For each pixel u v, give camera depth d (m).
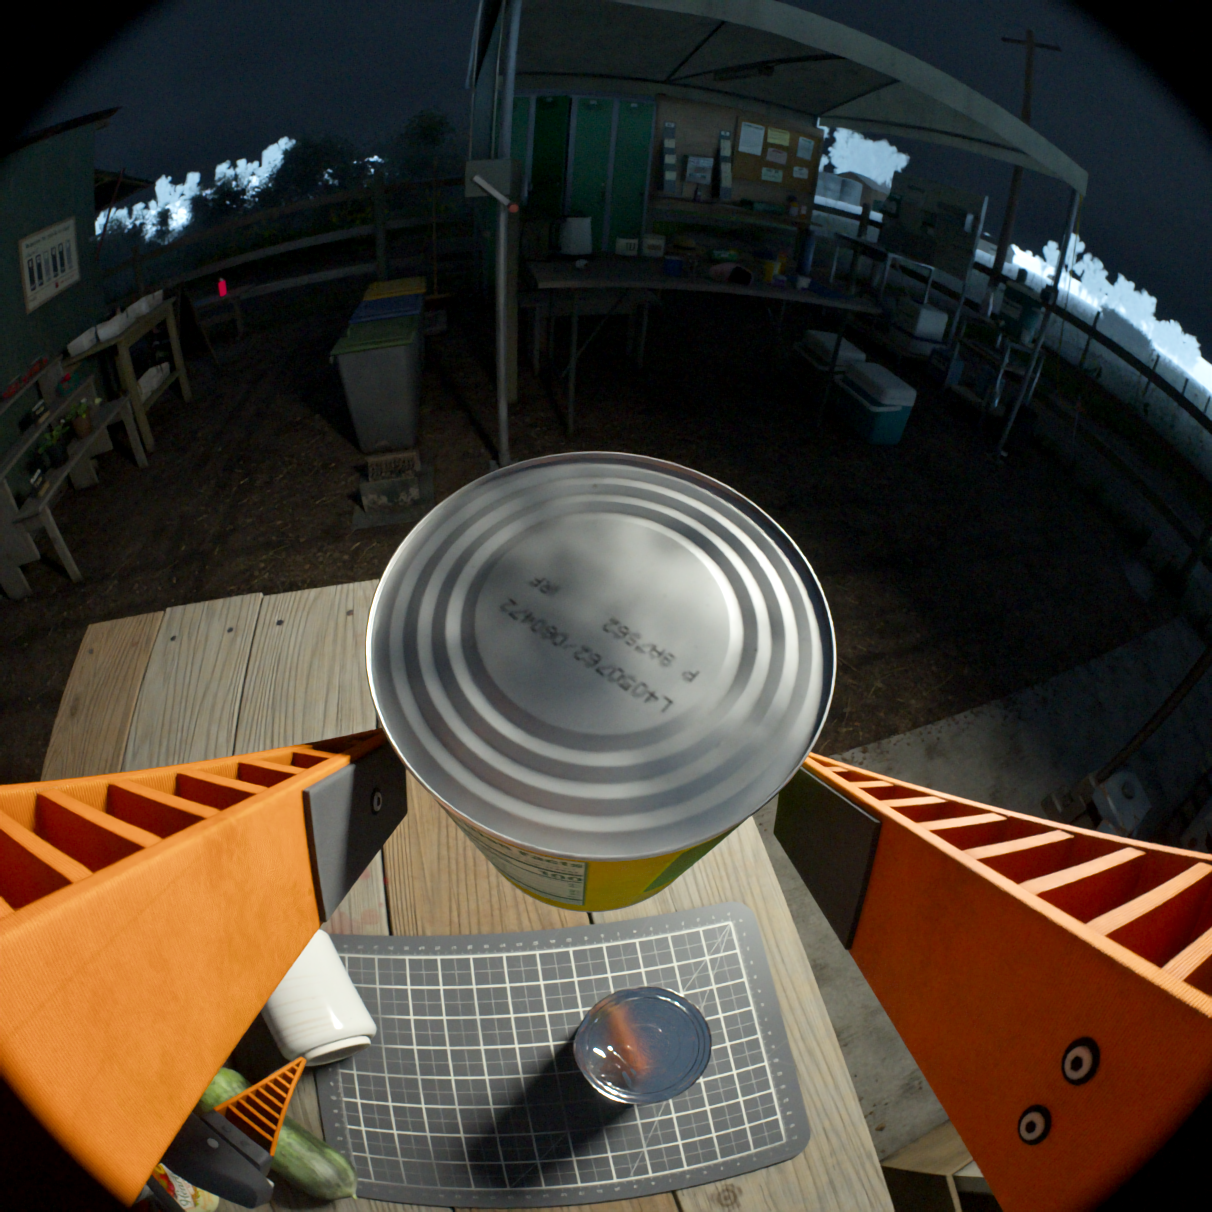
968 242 3.134
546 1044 0.324
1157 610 2.073
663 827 0.073
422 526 0.100
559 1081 0.303
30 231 1.074
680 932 0.396
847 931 0.063
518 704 0.081
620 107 2.876
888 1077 0.817
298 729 0.493
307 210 7.753
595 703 0.082
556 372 2.608
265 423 2.548
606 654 0.087
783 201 3.935
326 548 1.871
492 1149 0.255
